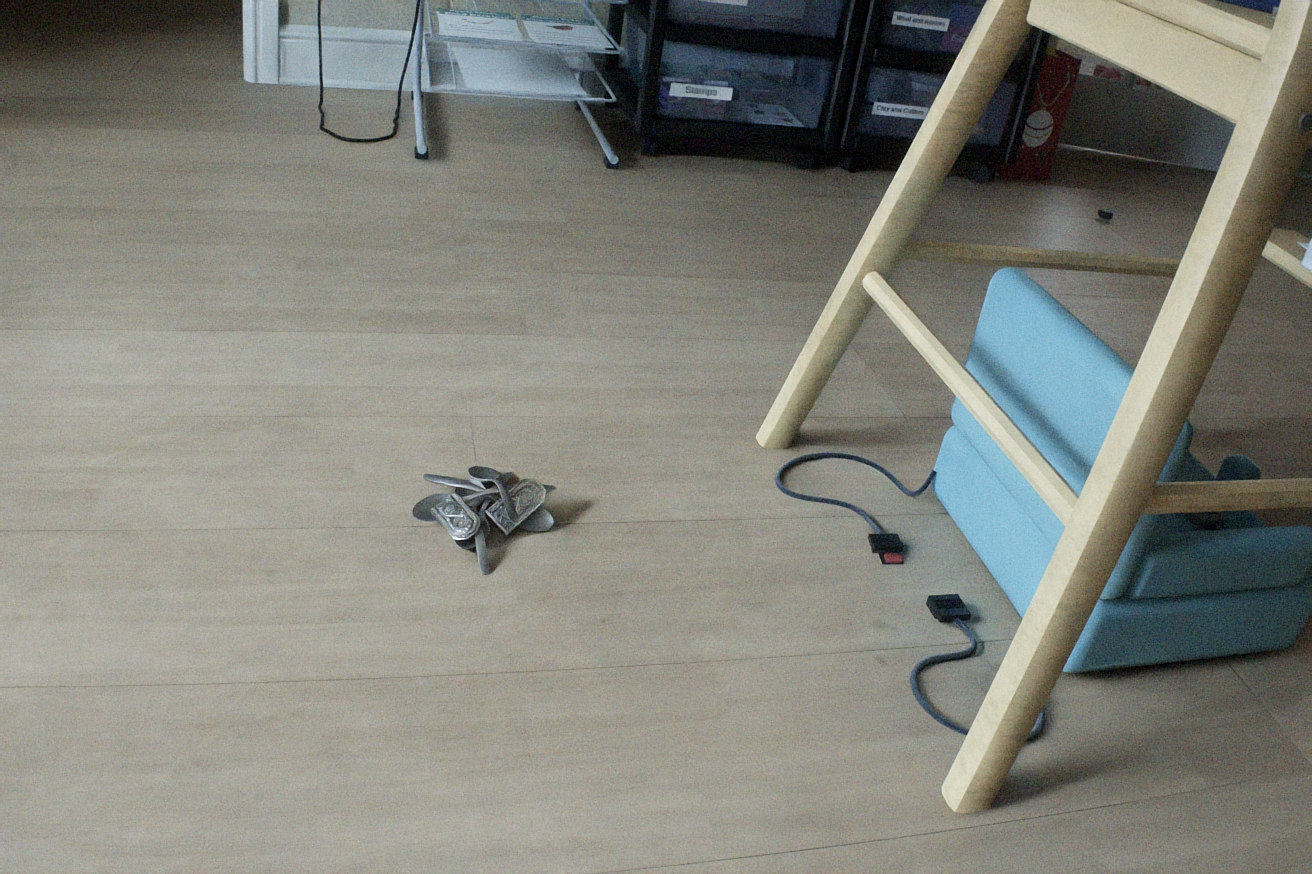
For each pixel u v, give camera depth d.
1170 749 0.876
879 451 1.231
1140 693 0.933
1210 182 2.594
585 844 0.726
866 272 1.070
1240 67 0.669
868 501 1.140
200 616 0.854
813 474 1.170
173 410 1.100
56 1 2.615
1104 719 0.899
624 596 0.955
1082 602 0.736
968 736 0.793
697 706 0.853
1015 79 2.087
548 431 1.169
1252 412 1.471
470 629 0.891
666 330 1.419
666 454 1.163
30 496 0.946
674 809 0.762
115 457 1.016
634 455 1.152
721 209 1.849
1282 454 1.374
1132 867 0.763
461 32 1.795
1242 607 0.933
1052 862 0.761
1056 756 0.855
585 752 0.796
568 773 0.777
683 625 0.933
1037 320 0.959
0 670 0.767
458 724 0.801
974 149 2.149
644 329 1.412
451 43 2.200
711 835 0.747
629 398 1.254
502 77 1.903
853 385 1.361
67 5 2.585
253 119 1.943
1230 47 0.685
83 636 0.813
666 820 0.753
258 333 1.263
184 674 0.799
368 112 2.061
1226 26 0.677
